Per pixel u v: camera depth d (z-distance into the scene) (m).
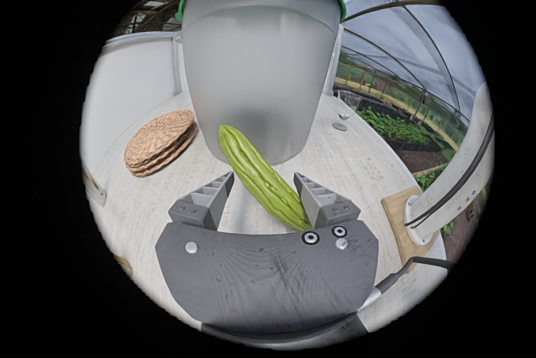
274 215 0.108
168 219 0.101
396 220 0.125
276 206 0.102
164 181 0.150
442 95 1.541
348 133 0.376
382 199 0.172
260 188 0.104
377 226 0.135
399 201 0.156
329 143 0.316
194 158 0.216
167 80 0.529
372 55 3.078
